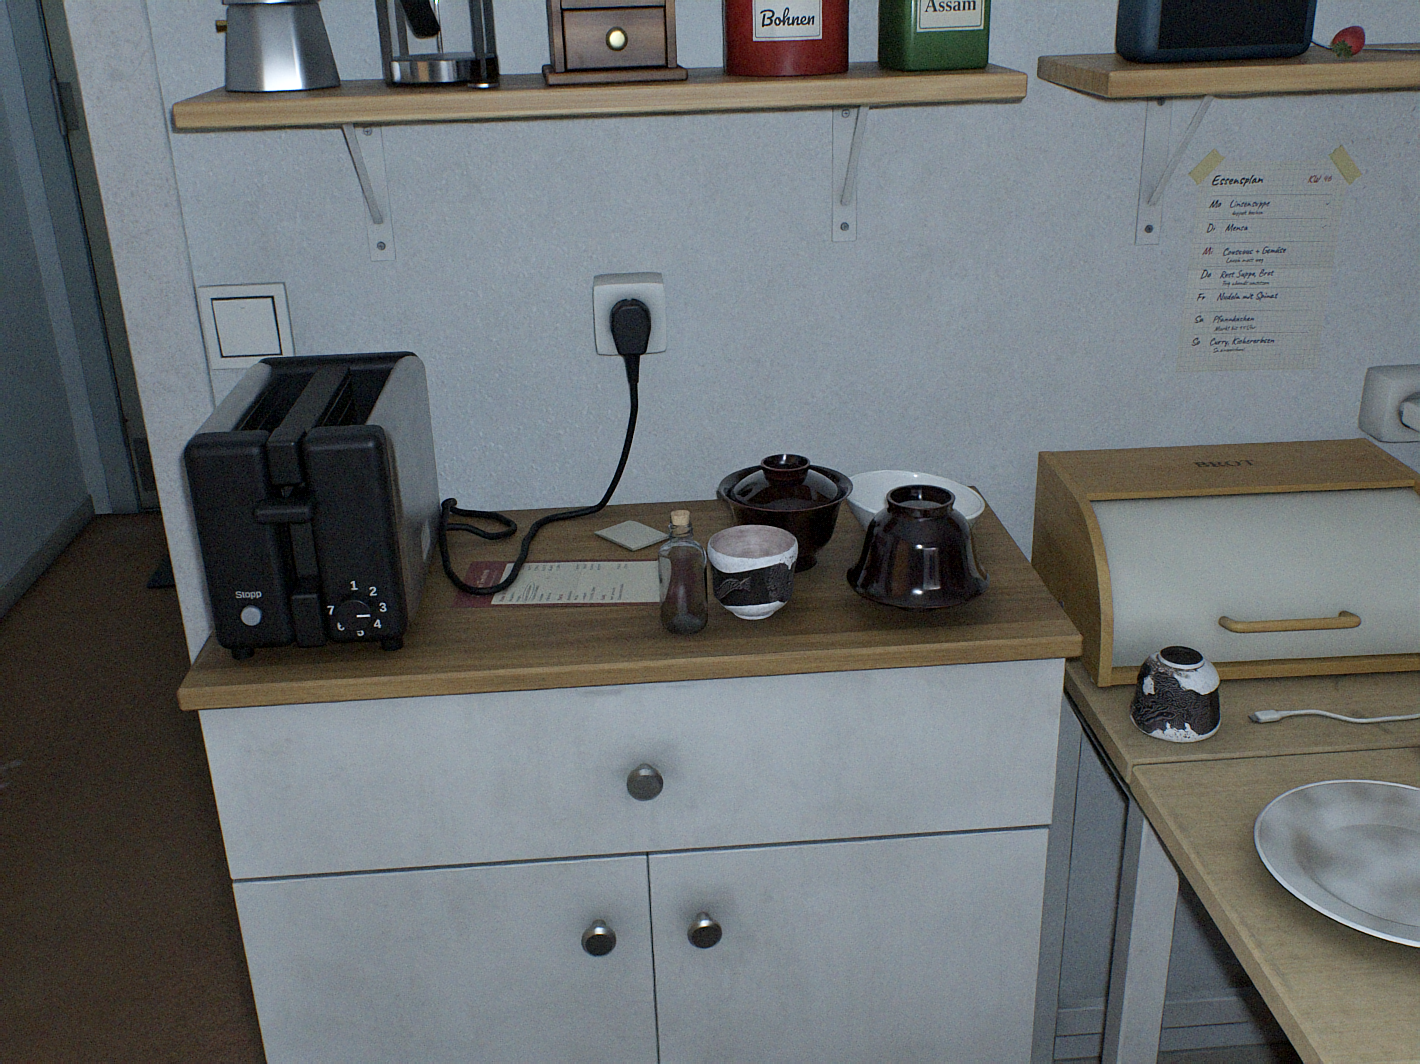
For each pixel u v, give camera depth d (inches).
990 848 47.54
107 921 85.30
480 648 44.50
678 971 48.57
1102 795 63.59
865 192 52.30
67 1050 75.19
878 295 53.86
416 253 51.94
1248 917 37.94
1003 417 56.17
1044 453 55.53
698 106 43.84
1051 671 45.03
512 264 52.36
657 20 44.28
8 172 133.05
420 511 47.10
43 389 138.39
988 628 44.80
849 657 43.75
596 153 51.03
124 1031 76.41
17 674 115.68
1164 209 53.39
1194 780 44.15
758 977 48.92
